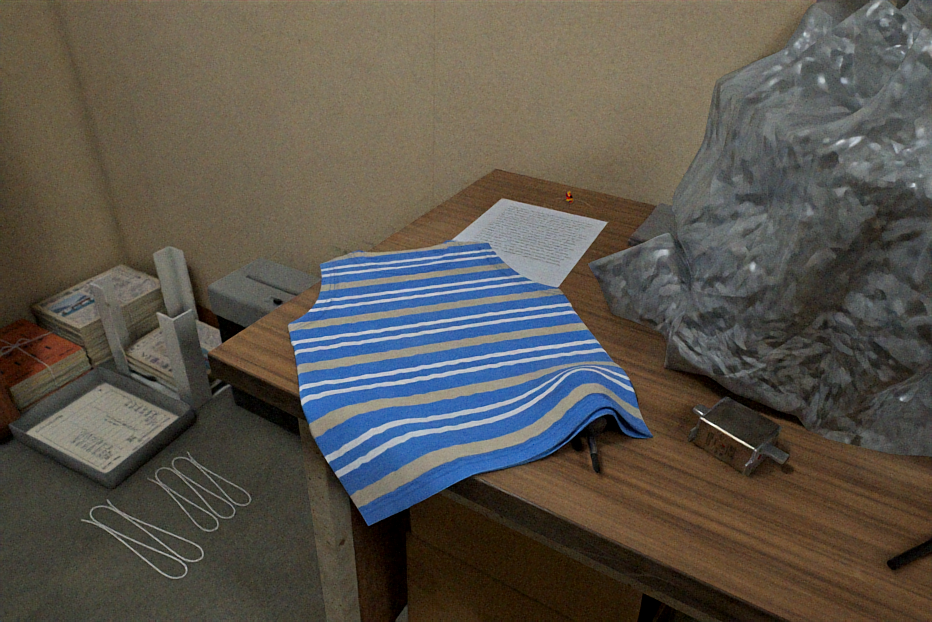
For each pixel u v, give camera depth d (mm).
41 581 1197
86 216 1836
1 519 1311
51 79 1647
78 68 1676
